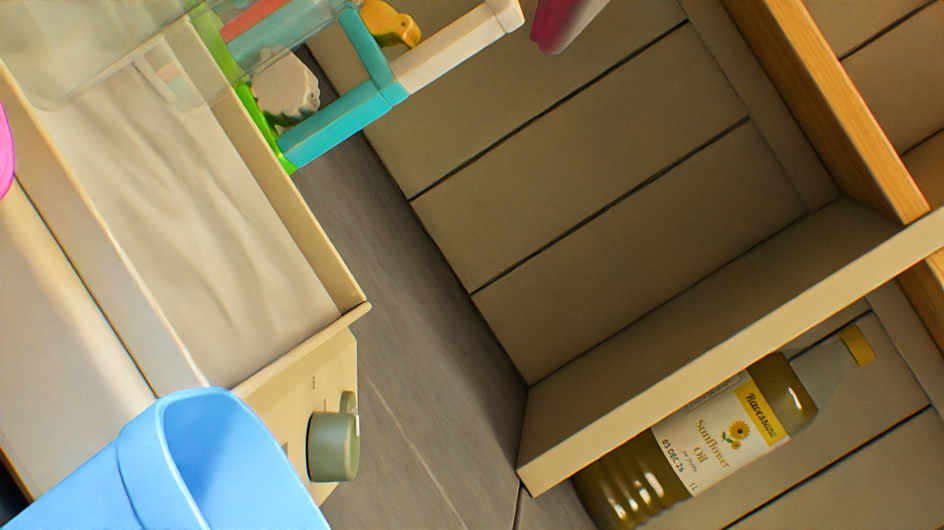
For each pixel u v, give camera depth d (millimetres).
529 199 1372
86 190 470
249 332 537
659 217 1366
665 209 1365
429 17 1360
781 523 1391
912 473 1378
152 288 473
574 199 1370
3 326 424
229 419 332
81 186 428
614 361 1271
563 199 1370
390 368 956
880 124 1344
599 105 1359
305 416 571
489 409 1173
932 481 1377
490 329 1390
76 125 497
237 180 644
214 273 540
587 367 1318
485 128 1368
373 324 983
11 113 427
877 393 1372
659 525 1399
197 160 605
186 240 533
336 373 631
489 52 1360
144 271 476
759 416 1277
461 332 1255
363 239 1111
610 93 1357
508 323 1386
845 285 1087
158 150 565
